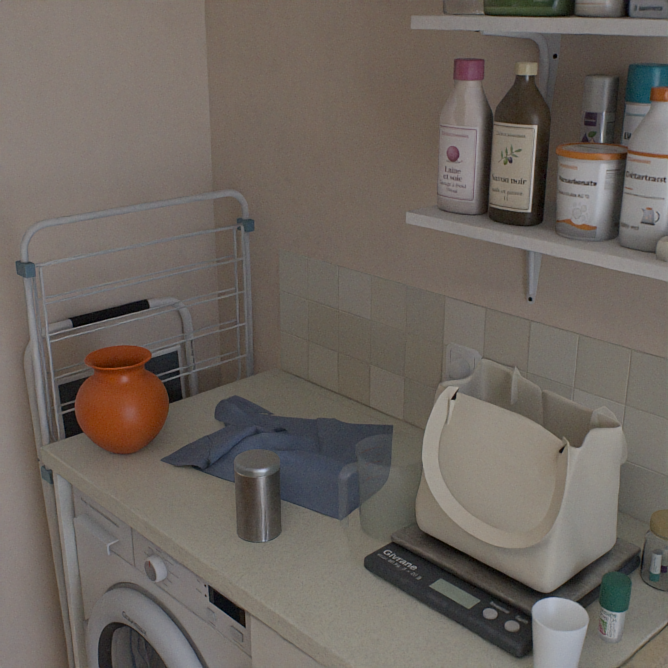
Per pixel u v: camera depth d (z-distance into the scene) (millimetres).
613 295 1535
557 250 1308
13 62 1863
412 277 1859
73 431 2111
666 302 1468
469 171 1446
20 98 1892
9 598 2171
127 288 2182
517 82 1356
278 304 2198
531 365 1687
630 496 1598
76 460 1805
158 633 1676
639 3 1188
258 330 2281
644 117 1229
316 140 1968
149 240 2191
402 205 1832
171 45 2101
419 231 1816
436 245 1792
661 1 1166
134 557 1752
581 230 1316
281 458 1792
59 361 2105
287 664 1412
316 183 2000
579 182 1294
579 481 1305
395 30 1739
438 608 1341
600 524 1381
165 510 1629
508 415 1332
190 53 2141
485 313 1739
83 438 1895
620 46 1423
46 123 1943
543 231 1374
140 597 1745
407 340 1904
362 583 1426
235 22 2069
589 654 1272
